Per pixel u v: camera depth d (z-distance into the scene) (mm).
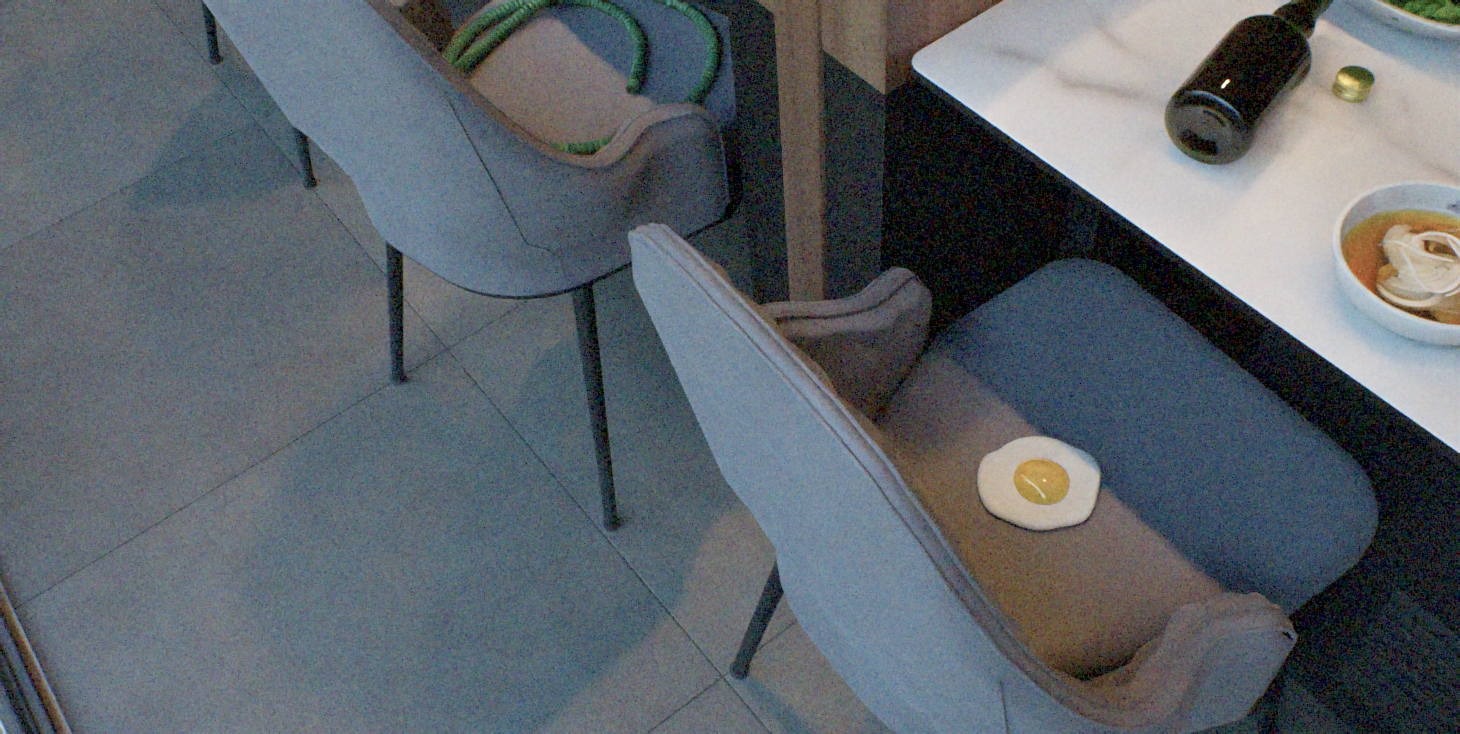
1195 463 1132
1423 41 1043
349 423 1815
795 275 1429
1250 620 950
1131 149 995
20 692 1568
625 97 1481
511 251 1340
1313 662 1397
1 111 2291
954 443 1163
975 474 1143
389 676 1577
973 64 1068
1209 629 939
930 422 1181
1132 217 953
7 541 1740
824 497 746
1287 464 1125
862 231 1262
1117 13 1093
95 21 2431
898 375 1230
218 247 2044
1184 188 966
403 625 1618
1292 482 1114
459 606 1628
